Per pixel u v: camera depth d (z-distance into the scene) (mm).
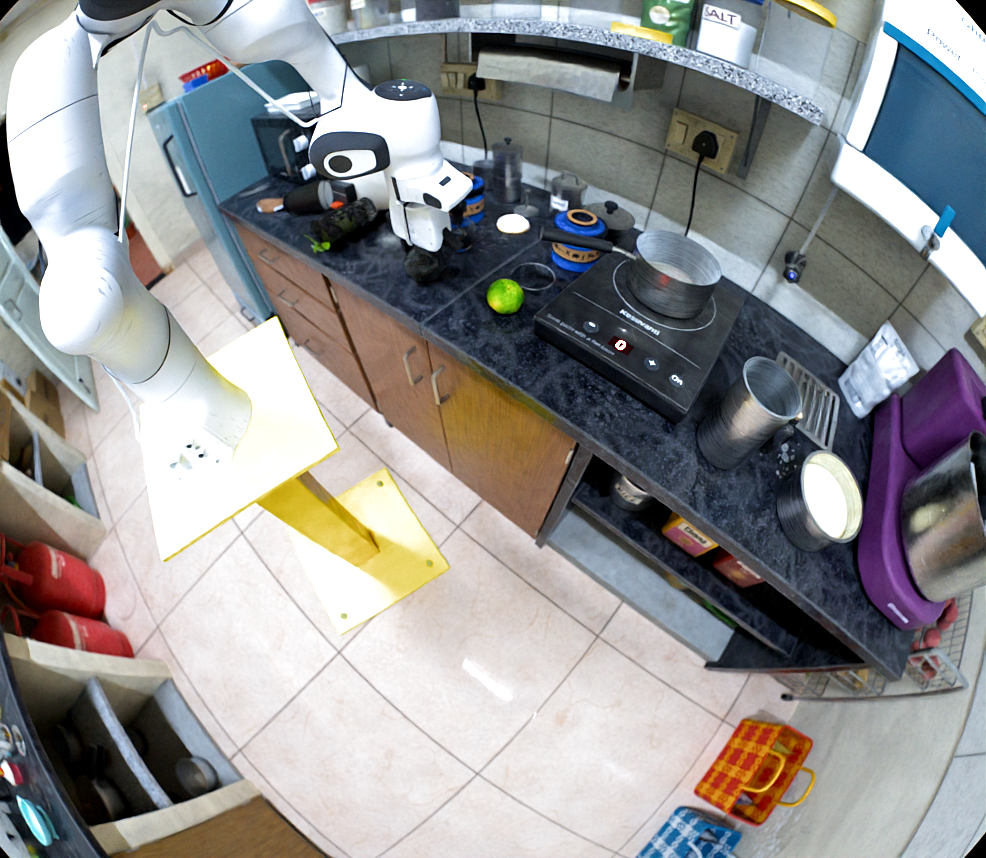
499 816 843
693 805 799
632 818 806
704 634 1058
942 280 338
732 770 763
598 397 593
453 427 999
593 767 924
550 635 1159
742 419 435
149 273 2301
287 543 1303
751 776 666
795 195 506
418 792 886
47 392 1538
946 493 274
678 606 1112
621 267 662
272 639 1125
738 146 520
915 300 417
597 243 557
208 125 829
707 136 515
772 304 715
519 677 1092
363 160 404
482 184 767
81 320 203
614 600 1208
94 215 223
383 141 389
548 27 379
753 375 464
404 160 428
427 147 417
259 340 625
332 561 1265
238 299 1787
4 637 317
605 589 1228
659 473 530
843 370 638
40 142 94
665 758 915
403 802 864
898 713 448
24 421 976
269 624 1151
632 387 563
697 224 720
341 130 366
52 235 190
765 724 859
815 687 832
